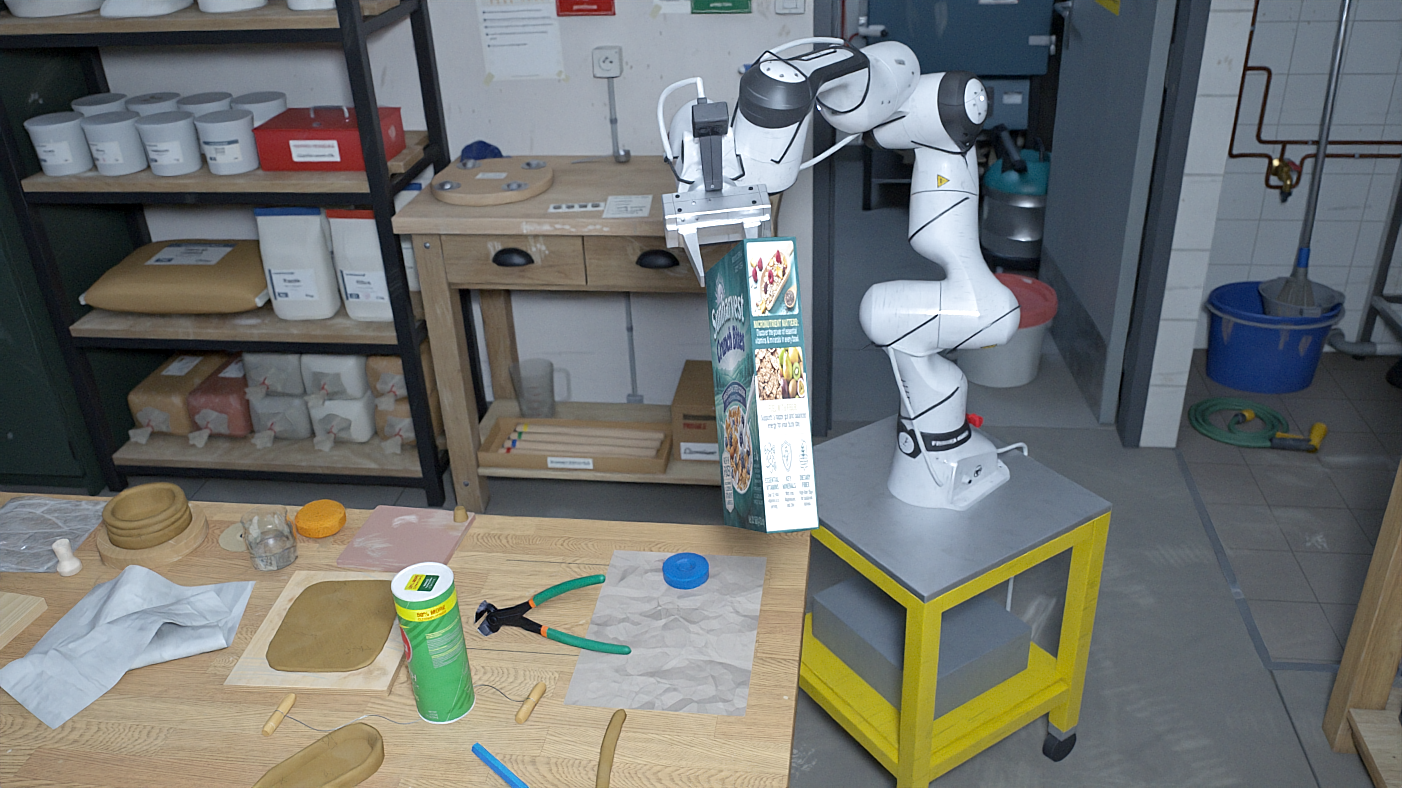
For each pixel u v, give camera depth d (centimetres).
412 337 288.4
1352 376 356.6
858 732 206.9
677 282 268.5
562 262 270.0
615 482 319.9
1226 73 274.2
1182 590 268.7
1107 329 325.2
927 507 197.2
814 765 226.1
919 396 189.7
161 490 164.4
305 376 310.5
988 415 344.4
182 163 279.7
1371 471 309.5
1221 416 338.4
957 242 182.4
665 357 331.9
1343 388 350.2
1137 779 219.6
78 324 302.2
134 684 136.9
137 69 311.3
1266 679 241.8
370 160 266.3
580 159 302.0
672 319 325.7
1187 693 239.2
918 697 186.4
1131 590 269.5
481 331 336.0
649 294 323.0
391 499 316.7
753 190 143.0
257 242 317.4
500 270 273.2
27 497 175.0
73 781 123.6
